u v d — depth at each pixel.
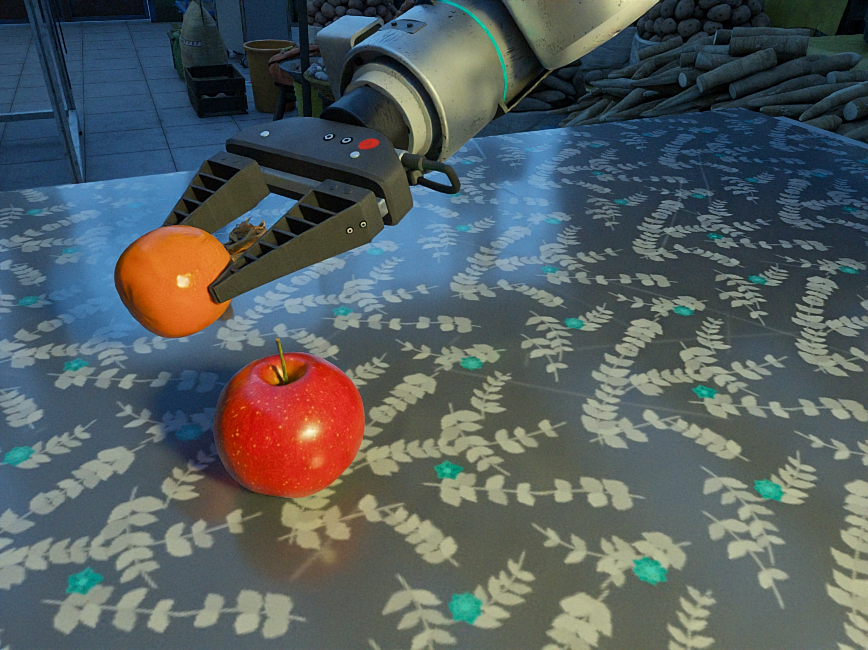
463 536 0.333
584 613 0.299
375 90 0.450
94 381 0.429
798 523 0.345
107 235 0.607
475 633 0.289
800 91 1.637
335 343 0.471
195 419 0.401
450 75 0.450
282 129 0.453
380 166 0.395
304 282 0.543
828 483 0.369
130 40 6.016
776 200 0.716
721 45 1.809
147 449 0.379
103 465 0.367
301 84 3.328
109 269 0.553
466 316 0.505
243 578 0.310
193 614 0.294
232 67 4.313
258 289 0.532
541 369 0.451
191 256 0.364
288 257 0.378
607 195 0.716
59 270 0.550
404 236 0.619
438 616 0.296
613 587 0.310
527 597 0.305
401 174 0.397
